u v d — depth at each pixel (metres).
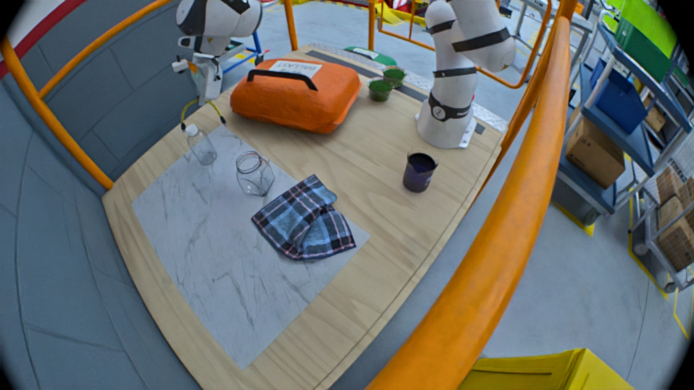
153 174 0.730
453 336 0.076
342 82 0.724
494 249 0.092
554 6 1.141
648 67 0.467
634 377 0.554
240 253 0.585
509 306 0.940
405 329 0.939
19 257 0.173
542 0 1.173
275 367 0.457
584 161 0.975
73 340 0.204
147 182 0.715
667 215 0.710
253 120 0.818
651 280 0.824
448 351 0.073
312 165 0.707
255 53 1.670
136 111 0.802
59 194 0.410
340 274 0.555
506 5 2.768
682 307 0.600
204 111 0.871
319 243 0.583
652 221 0.834
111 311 0.363
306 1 2.851
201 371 0.444
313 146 0.742
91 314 0.293
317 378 0.445
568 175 1.011
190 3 0.319
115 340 0.308
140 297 0.532
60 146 0.537
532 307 0.922
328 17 2.468
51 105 0.464
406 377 0.072
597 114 0.759
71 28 0.377
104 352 0.256
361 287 0.538
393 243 0.585
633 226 0.975
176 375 0.396
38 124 0.404
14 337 0.091
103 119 0.692
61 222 0.363
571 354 0.225
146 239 0.611
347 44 2.059
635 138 0.698
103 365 0.231
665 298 0.716
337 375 0.450
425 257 0.566
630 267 0.912
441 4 0.461
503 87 1.725
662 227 0.739
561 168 1.024
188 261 0.577
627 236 1.016
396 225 0.607
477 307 0.080
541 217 0.100
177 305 0.520
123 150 0.839
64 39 0.378
